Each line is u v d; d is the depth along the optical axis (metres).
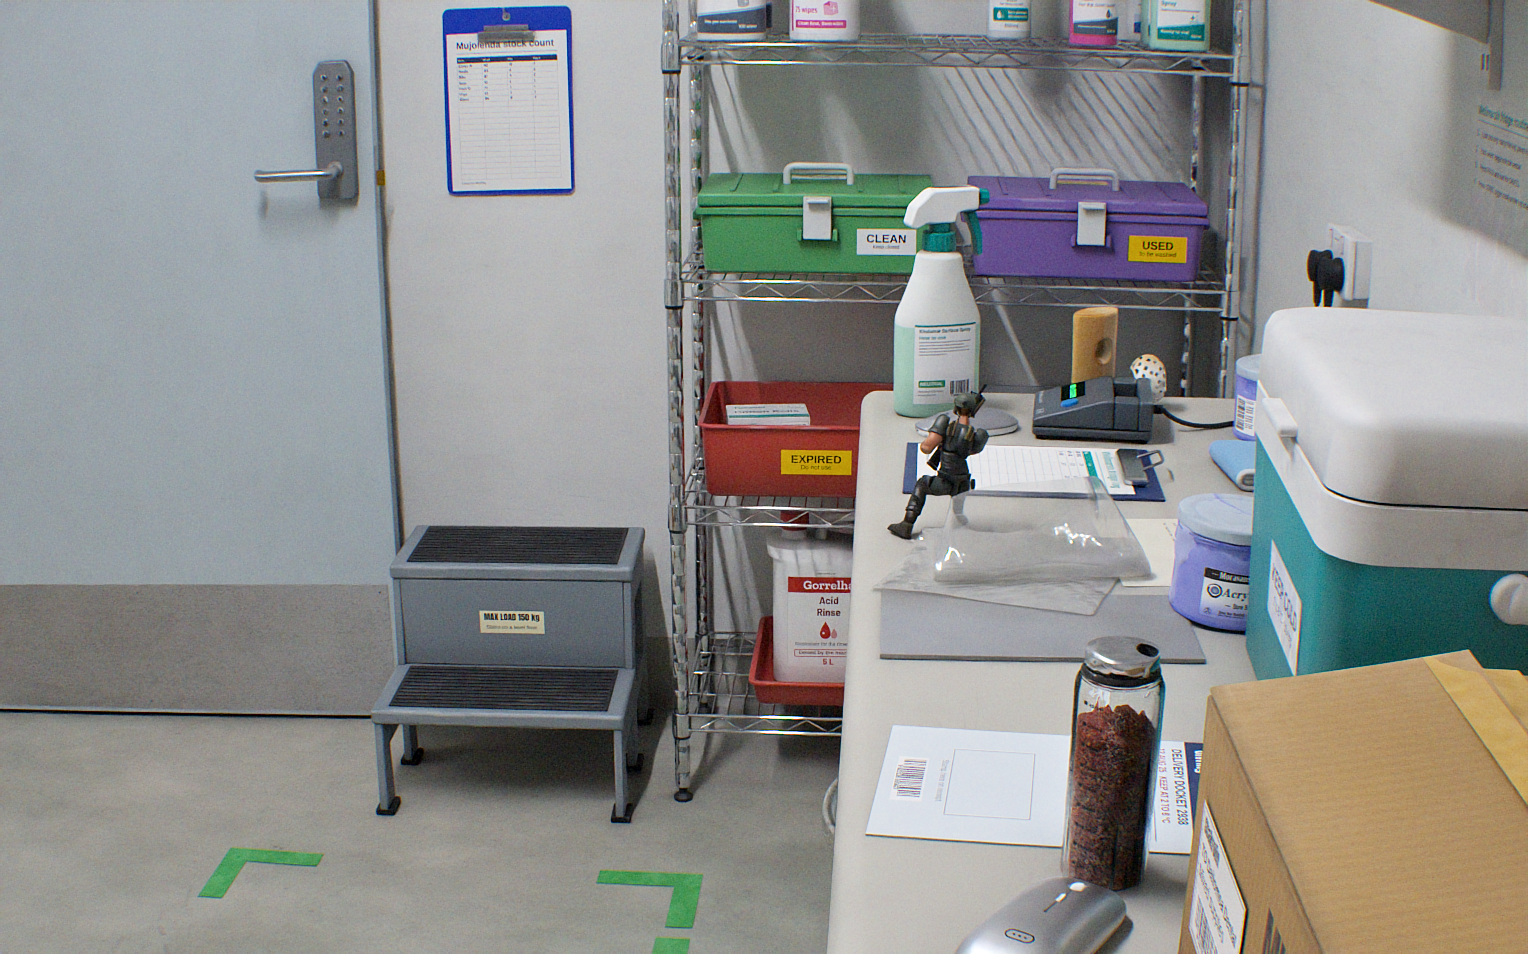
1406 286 1.831
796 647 2.951
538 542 3.038
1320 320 1.138
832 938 0.904
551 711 2.815
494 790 2.960
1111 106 2.893
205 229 2.932
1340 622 0.956
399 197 3.033
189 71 2.845
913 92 2.913
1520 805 0.649
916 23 2.876
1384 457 0.916
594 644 2.974
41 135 2.871
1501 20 1.481
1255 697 0.781
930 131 2.932
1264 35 2.526
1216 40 2.843
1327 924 0.596
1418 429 0.910
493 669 2.966
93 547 3.111
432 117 2.985
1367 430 0.919
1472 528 0.918
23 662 3.180
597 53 2.931
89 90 2.850
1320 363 1.023
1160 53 2.491
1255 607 1.194
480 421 3.151
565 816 2.873
